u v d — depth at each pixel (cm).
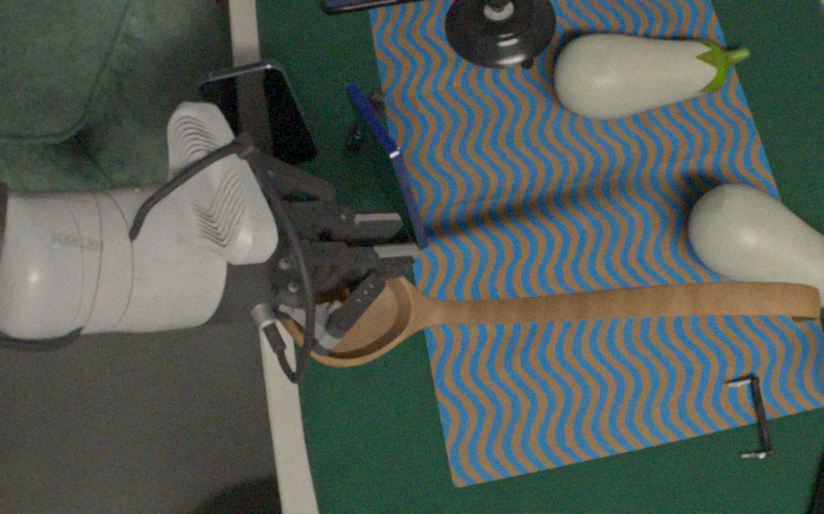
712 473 82.7
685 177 93.0
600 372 86.4
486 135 95.6
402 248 64.4
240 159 49.8
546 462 83.7
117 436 162.9
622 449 83.8
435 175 94.2
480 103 97.0
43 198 46.1
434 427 85.3
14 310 44.6
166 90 152.4
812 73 96.8
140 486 159.5
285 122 88.9
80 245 45.8
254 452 161.1
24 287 44.1
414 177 94.2
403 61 99.2
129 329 50.5
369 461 84.3
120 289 47.6
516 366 86.9
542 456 83.9
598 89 89.2
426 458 84.3
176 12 153.3
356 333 65.8
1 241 44.2
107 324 48.6
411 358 87.7
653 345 87.1
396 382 86.9
